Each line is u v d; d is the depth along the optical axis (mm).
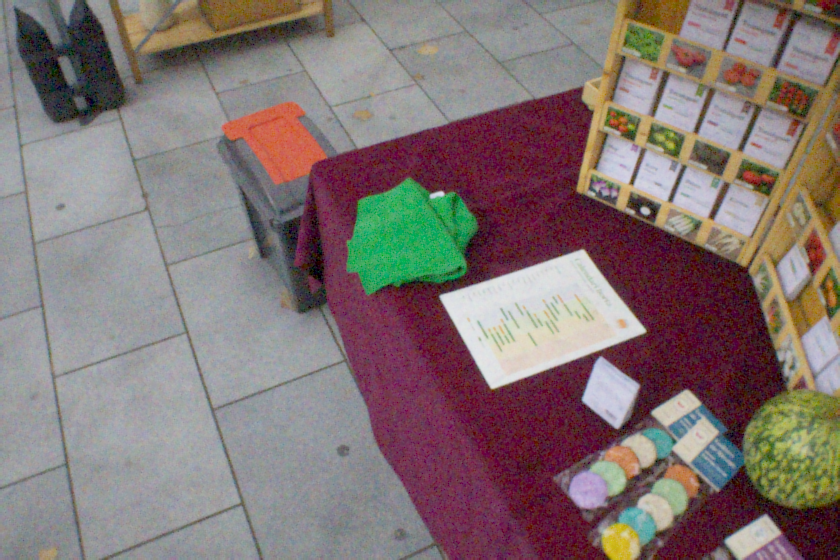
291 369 2050
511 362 1174
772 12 1048
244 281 2271
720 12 1100
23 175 2617
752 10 1063
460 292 1273
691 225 1334
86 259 2333
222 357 2076
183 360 2068
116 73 2813
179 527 1736
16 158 2683
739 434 1086
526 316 1238
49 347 2096
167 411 1954
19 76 3062
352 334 1651
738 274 1307
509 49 3200
